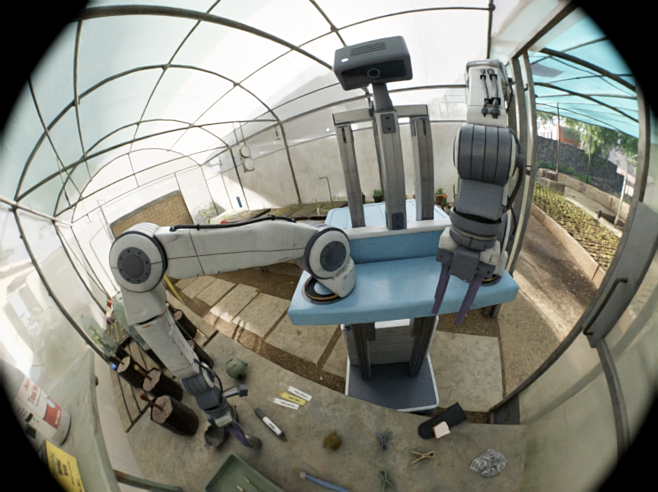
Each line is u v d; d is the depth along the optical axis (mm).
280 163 2640
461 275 202
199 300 2507
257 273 2871
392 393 923
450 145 1594
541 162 6180
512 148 115
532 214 2776
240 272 3011
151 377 463
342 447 378
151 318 214
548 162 5902
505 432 263
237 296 2433
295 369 1406
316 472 320
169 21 346
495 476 175
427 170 423
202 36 667
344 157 432
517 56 367
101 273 1844
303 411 491
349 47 238
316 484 289
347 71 253
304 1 593
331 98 1787
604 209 2172
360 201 488
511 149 116
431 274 409
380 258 509
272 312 2053
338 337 1623
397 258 503
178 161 2959
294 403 518
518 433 239
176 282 3212
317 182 2580
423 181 437
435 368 1163
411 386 929
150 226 211
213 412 299
